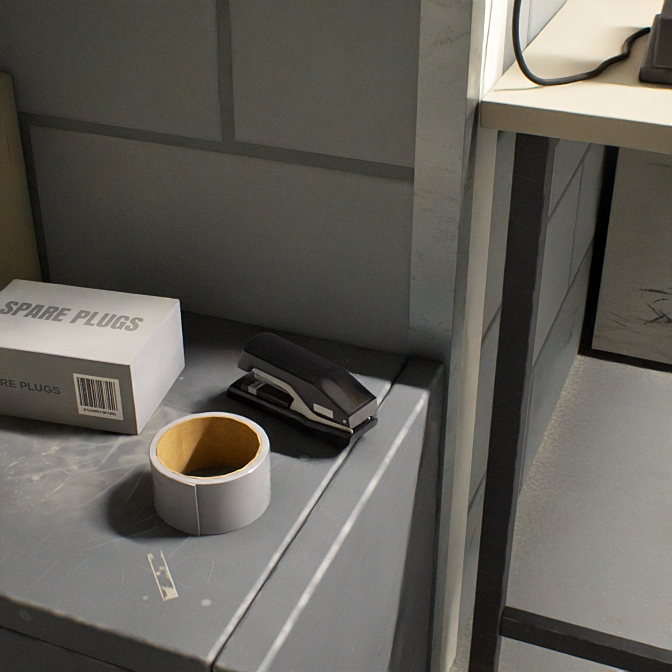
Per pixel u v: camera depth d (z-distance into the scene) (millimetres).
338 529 817
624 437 1754
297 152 970
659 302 1853
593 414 1808
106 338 914
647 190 1767
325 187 974
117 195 1066
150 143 1024
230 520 809
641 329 1890
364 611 910
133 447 903
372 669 977
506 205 1122
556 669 1346
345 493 853
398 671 1081
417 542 1046
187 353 1027
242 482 798
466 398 1119
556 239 1482
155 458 812
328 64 917
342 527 819
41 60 1024
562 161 1400
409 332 1012
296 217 1001
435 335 1003
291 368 896
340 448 890
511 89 933
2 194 1062
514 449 1095
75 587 765
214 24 938
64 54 1011
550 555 1520
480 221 1022
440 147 912
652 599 1447
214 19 936
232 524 811
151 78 988
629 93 925
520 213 970
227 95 969
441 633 1239
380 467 881
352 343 1045
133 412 904
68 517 828
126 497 848
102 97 1018
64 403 918
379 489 879
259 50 935
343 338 1046
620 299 1877
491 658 1248
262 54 935
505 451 1101
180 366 995
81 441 910
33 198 1111
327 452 897
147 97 999
